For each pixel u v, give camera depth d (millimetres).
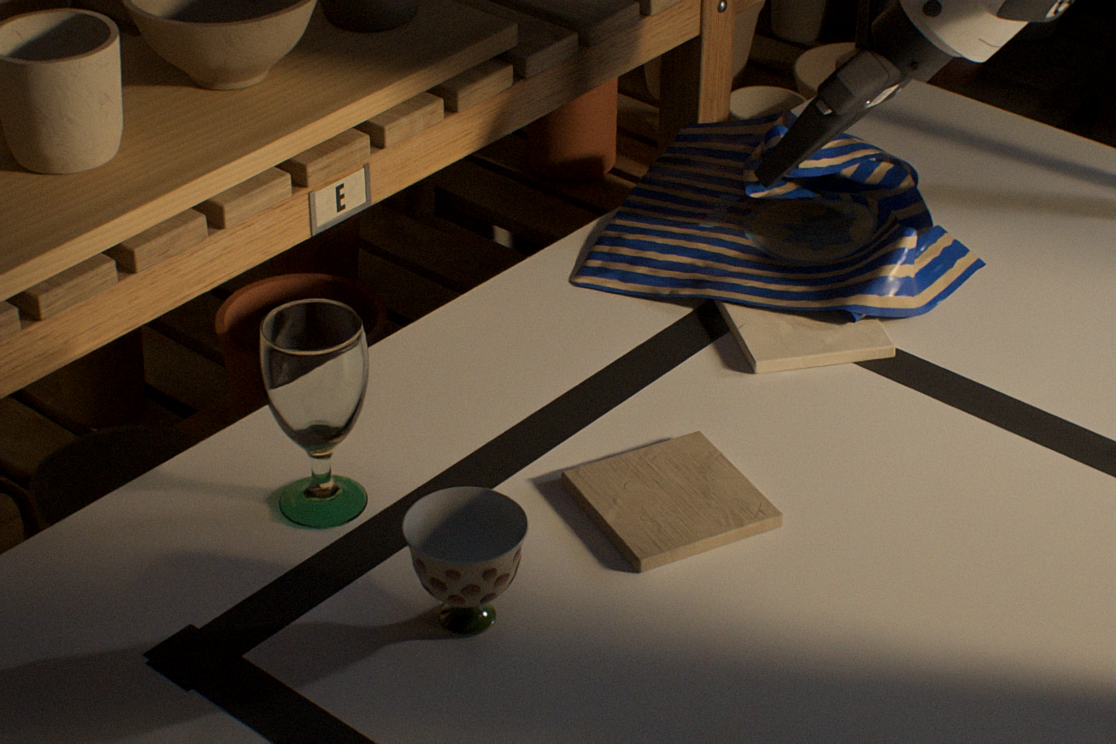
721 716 1136
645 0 1665
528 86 1581
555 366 1422
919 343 1448
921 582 1232
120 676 1160
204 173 1372
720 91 1786
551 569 1240
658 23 1684
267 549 1255
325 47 1535
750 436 1355
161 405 1825
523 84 1576
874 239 1501
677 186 1631
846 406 1384
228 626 1196
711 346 1444
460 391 1396
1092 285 1514
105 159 1377
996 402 1388
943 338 1454
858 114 1473
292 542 1260
